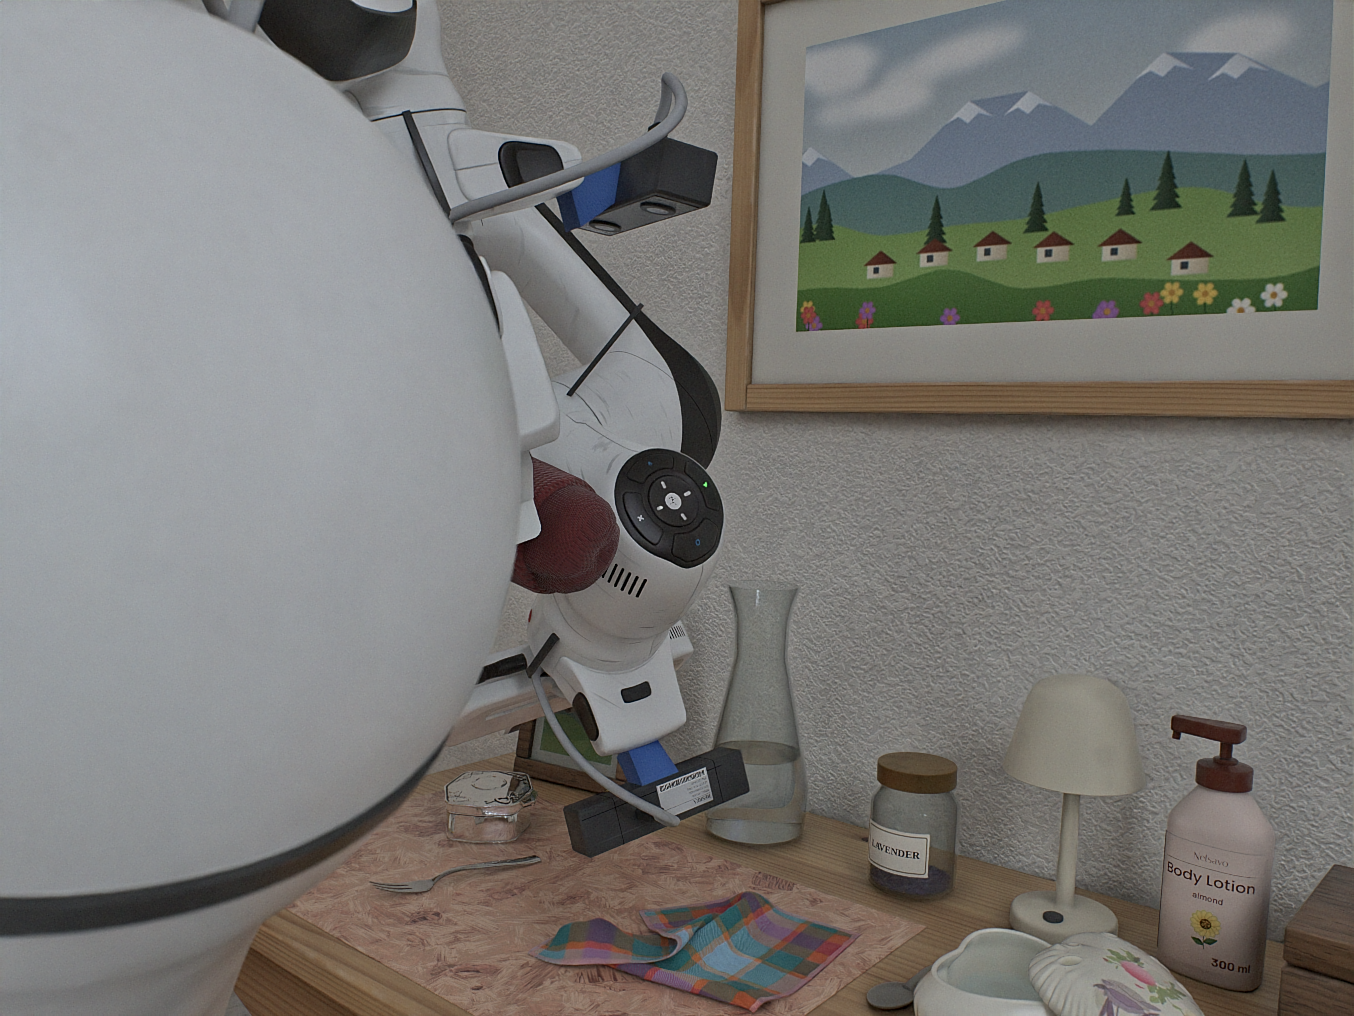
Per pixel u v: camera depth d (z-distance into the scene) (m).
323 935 0.771
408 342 0.100
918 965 0.757
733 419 1.137
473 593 0.112
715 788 0.707
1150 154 0.849
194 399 0.081
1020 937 0.719
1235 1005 0.708
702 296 1.158
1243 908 0.721
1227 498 0.834
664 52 1.182
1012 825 0.953
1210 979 0.734
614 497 0.592
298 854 0.101
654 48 1.191
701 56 1.150
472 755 1.426
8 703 0.076
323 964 0.732
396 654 0.101
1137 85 0.853
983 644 0.966
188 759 0.086
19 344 0.074
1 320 0.074
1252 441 0.821
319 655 0.092
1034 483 0.932
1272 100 0.791
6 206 0.076
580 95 1.265
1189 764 0.857
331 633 0.093
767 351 1.090
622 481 0.596
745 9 1.082
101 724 0.080
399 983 0.707
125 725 0.081
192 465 0.081
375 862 0.906
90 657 0.078
